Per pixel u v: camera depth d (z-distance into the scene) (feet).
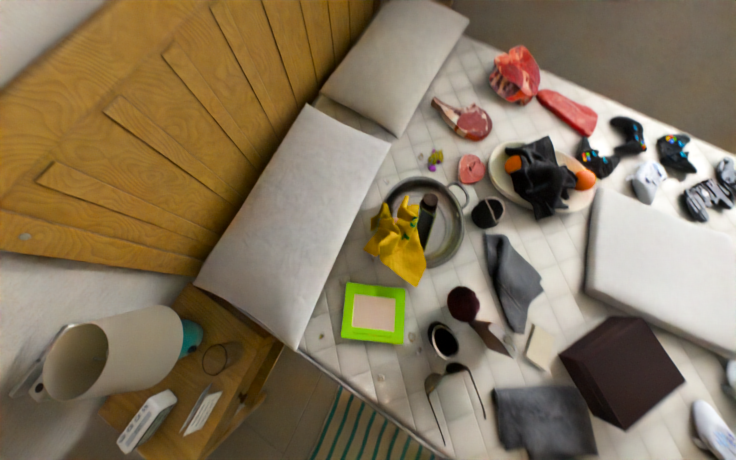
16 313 1.385
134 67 1.352
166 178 1.824
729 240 2.381
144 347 1.616
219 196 2.404
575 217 2.594
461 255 2.446
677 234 2.452
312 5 2.473
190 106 1.762
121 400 2.179
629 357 1.937
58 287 1.521
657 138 2.880
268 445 3.536
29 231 1.235
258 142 2.596
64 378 1.479
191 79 1.673
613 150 2.860
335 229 2.149
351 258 2.416
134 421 1.945
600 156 2.695
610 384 1.876
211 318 2.402
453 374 1.976
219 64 1.830
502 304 2.268
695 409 2.048
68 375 1.507
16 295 1.353
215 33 1.707
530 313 2.290
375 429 3.585
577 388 2.037
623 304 2.233
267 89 2.391
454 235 2.426
